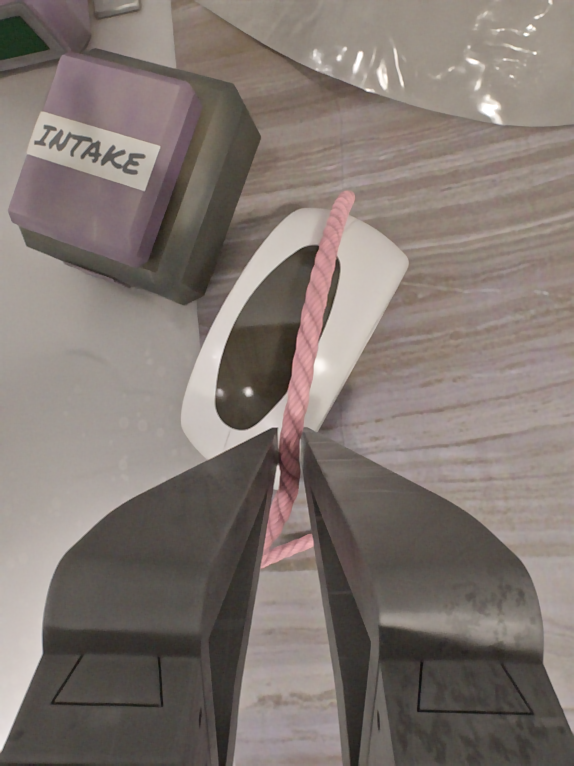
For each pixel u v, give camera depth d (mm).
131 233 198
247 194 249
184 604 68
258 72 251
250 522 104
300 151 246
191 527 83
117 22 269
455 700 64
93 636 69
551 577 219
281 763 234
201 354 160
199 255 224
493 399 226
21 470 266
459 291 231
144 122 198
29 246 233
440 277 232
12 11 232
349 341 151
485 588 69
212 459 115
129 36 267
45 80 274
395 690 65
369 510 89
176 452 252
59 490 261
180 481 101
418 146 237
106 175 200
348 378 237
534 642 67
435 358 231
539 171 227
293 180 246
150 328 257
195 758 66
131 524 83
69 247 223
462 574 70
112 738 61
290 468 136
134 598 69
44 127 207
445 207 233
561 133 227
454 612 68
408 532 81
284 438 133
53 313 267
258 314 151
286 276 153
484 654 68
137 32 267
